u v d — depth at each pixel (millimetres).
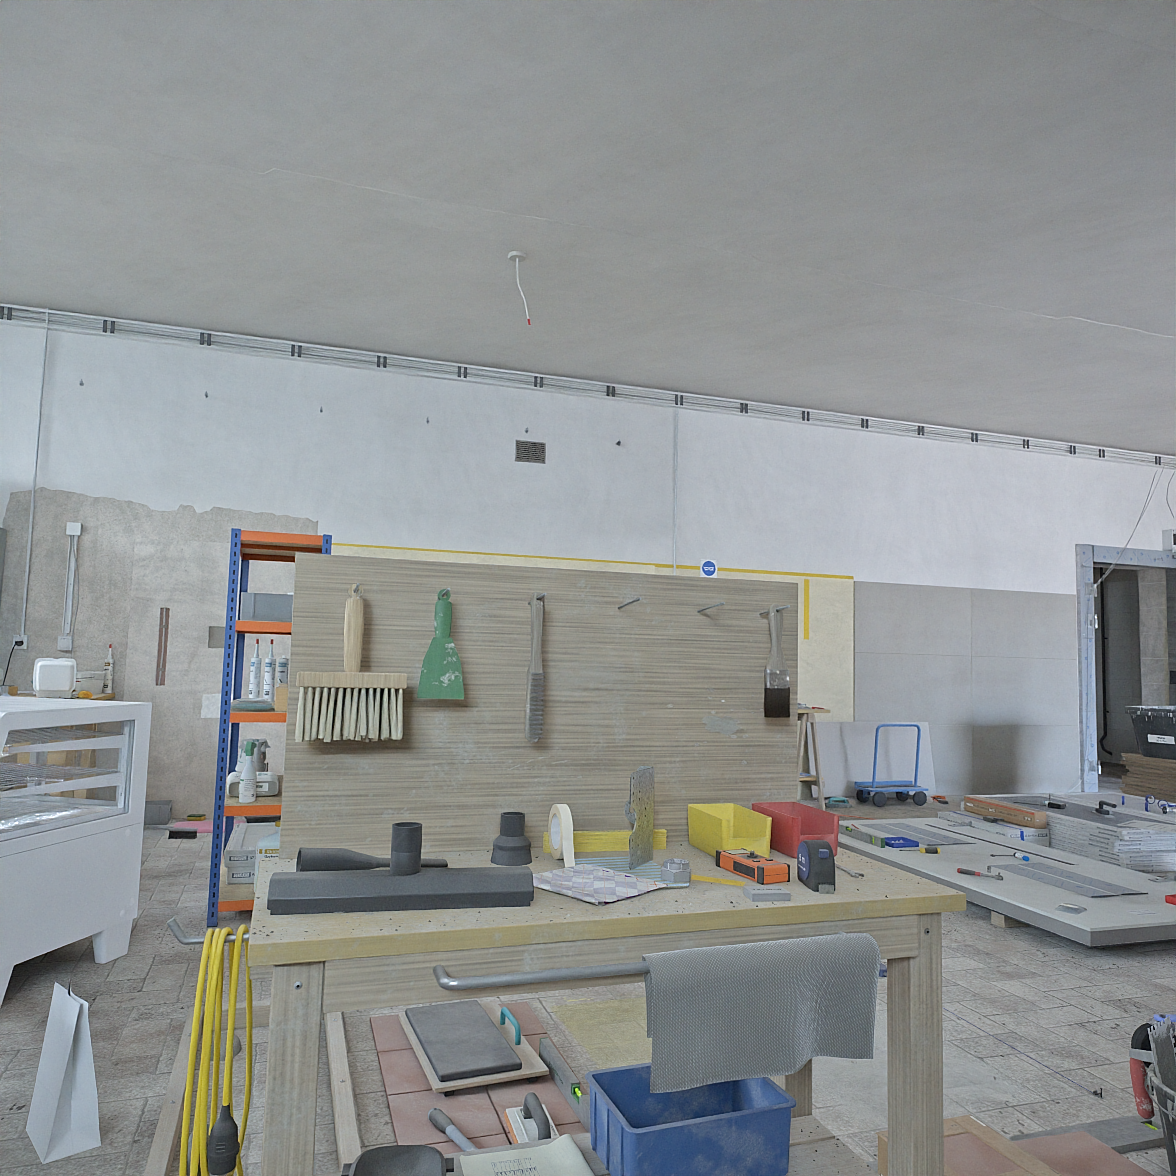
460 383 6511
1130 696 10573
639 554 6865
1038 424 7727
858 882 1439
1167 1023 2033
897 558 7623
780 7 2886
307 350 6151
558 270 4896
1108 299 5087
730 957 1188
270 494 6035
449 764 1587
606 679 1692
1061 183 3886
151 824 5456
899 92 3298
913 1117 1354
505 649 1634
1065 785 8007
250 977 1213
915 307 5264
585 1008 2806
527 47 3108
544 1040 2408
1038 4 2843
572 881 1373
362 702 1450
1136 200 4012
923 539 7724
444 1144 1983
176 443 5871
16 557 5530
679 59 3148
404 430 6356
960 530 7857
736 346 6005
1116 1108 2268
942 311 5313
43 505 5598
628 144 3676
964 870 4167
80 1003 1986
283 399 6107
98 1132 1972
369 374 6305
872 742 7354
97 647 5636
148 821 5452
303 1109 1084
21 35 3126
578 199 4129
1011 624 7945
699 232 4416
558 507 6683
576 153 3752
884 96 3323
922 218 4220
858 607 7448
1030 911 3636
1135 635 10553
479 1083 2216
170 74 3312
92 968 3039
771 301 5238
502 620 1636
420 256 4771
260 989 2891
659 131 3580
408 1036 2473
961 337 5732
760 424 7289
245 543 4060
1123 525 8470
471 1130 2044
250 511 5985
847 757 7245
